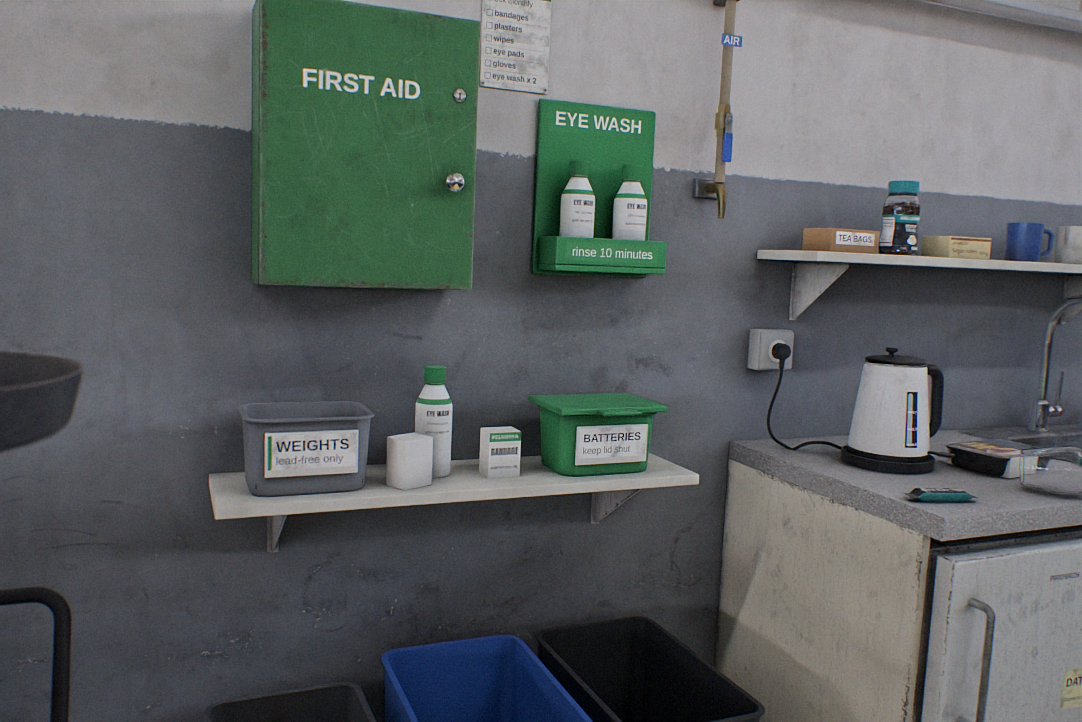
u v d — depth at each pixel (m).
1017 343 2.309
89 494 1.487
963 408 2.262
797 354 2.033
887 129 2.053
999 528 1.490
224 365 1.545
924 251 2.049
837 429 2.107
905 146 2.081
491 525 1.784
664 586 1.968
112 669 1.536
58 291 1.431
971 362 2.253
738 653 1.958
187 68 1.464
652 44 1.791
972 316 2.234
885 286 2.110
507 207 1.713
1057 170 2.288
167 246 1.486
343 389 1.632
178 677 1.581
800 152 1.966
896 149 2.071
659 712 1.817
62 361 1.090
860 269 2.074
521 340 1.759
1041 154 2.258
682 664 1.742
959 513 1.466
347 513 1.665
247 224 1.531
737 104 1.887
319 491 1.450
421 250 1.503
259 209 1.402
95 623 1.516
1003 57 2.166
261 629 1.629
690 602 2.002
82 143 1.418
